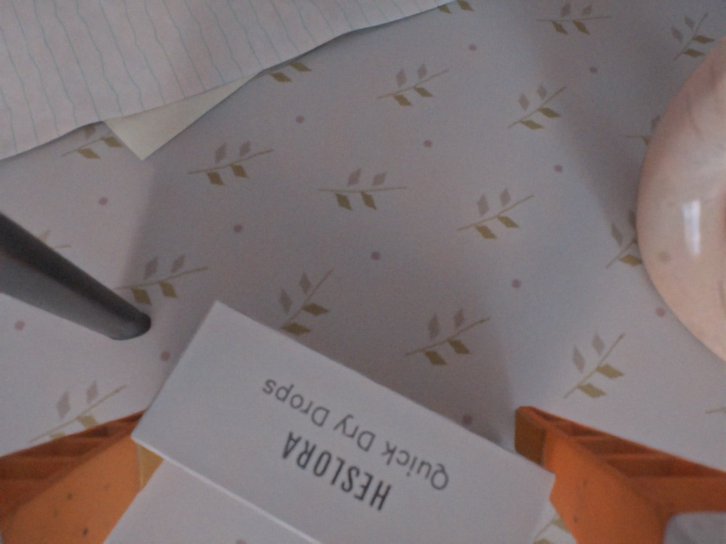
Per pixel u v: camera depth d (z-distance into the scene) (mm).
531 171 167
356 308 152
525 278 156
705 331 139
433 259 157
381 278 155
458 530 104
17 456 96
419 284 154
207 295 152
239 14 183
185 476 136
